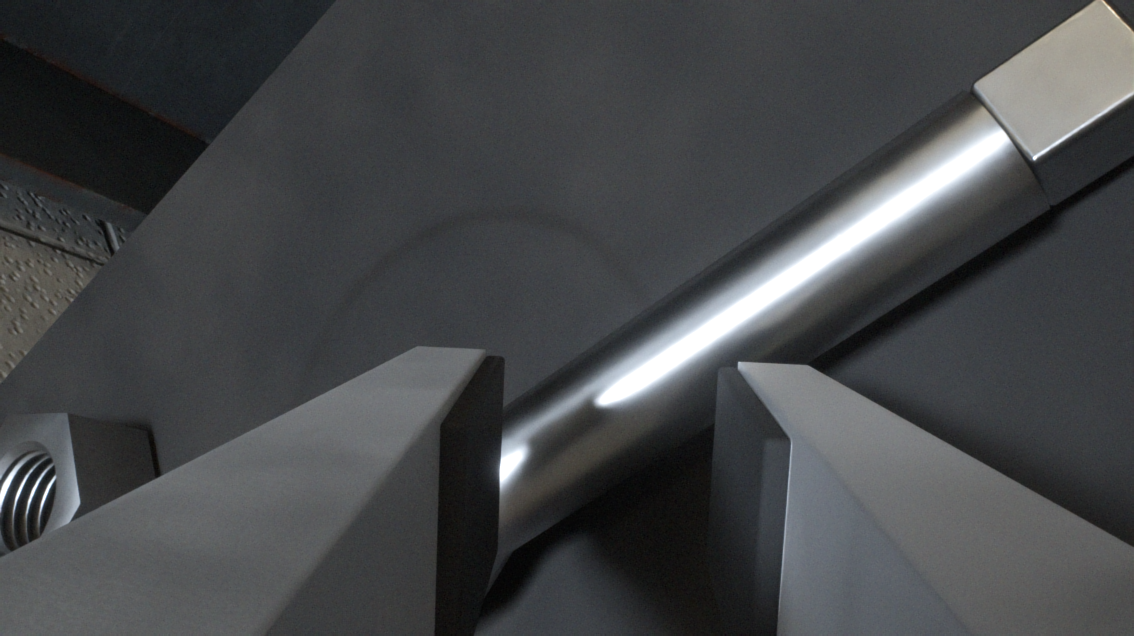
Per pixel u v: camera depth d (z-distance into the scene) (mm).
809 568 71
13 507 193
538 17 174
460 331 166
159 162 535
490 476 102
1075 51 111
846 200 118
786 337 120
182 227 209
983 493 62
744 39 152
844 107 141
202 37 547
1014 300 123
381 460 64
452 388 88
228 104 583
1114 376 116
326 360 179
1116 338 117
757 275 120
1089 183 118
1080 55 111
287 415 75
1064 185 116
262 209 198
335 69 197
